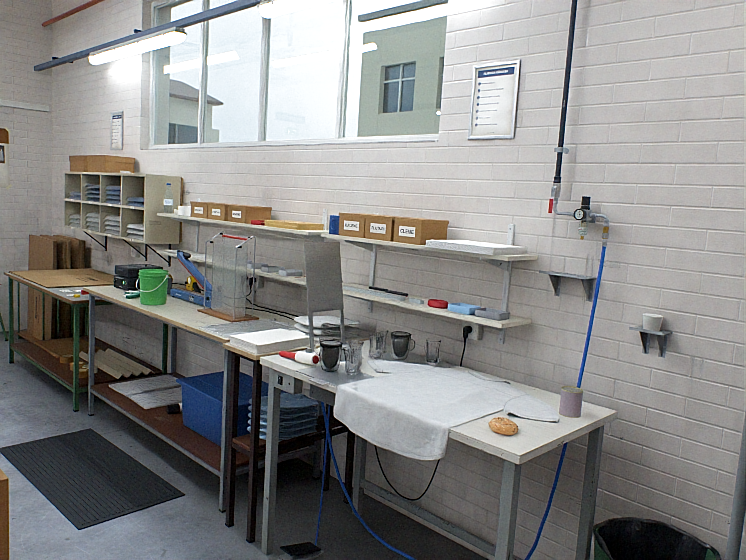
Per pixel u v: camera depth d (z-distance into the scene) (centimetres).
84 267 600.7
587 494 229.8
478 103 280.9
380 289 313.2
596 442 226.5
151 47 463.3
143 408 393.3
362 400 225.2
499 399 230.5
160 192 459.2
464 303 275.5
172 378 454.2
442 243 263.9
